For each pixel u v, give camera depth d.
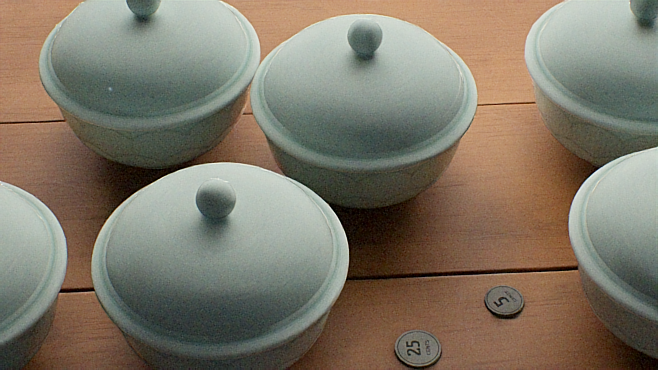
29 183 0.803
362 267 0.755
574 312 0.732
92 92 0.747
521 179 0.805
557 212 0.786
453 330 0.723
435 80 0.737
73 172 0.809
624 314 0.665
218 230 0.647
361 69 0.733
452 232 0.775
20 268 0.647
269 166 0.813
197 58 0.752
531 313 0.732
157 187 0.677
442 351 0.713
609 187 0.684
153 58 0.746
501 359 0.710
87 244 0.768
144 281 0.639
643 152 0.701
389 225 0.778
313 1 0.929
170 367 0.654
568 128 0.770
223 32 0.770
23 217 0.668
